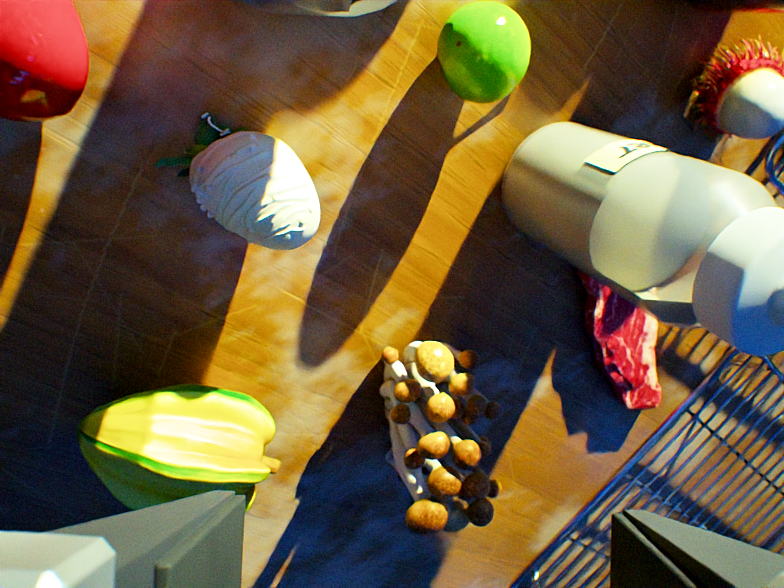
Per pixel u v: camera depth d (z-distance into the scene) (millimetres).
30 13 168
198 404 252
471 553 399
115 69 221
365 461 338
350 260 282
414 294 301
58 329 254
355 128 257
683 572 75
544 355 346
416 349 264
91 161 231
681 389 395
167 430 241
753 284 171
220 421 258
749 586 65
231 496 102
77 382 267
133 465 236
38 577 52
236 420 261
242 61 233
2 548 57
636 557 89
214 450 245
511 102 274
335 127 254
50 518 291
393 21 244
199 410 253
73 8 184
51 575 52
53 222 236
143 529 79
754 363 381
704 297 184
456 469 285
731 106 281
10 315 246
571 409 371
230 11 225
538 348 342
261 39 232
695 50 292
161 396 248
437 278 302
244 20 227
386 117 259
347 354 304
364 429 328
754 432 442
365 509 353
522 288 321
